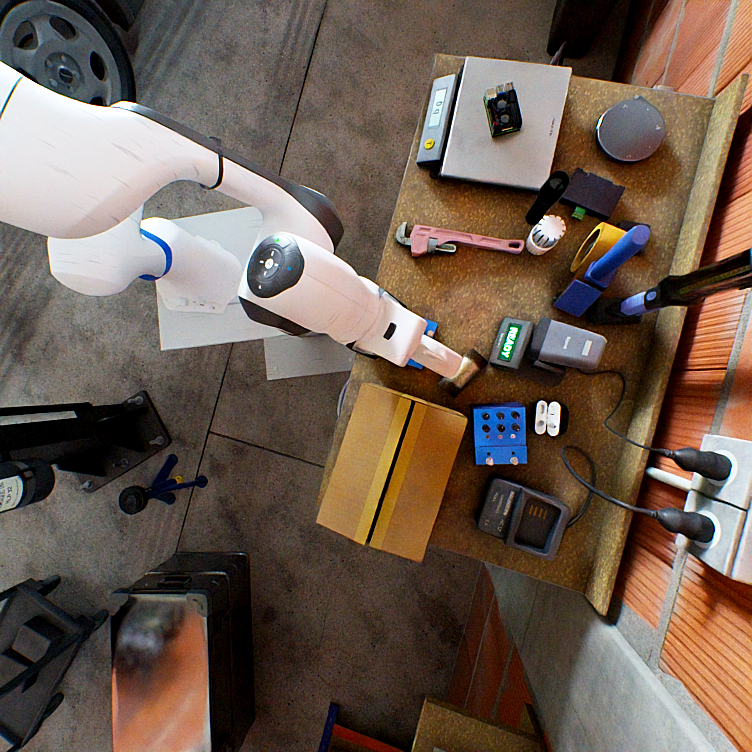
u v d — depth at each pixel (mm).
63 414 1434
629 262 724
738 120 703
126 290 1785
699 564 530
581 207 722
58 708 1745
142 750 1329
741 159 667
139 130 300
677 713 485
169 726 1321
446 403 753
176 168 328
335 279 361
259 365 1698
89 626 1579
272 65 1745
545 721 764
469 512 740
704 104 720
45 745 1745
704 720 462
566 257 738
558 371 688
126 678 1346
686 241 688
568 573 716
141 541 1730
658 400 654
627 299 657
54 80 1487
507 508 692
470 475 743
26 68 1375
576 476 583
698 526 462
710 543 461
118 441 1610
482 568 1520
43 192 262
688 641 514
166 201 1780
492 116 706
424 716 793
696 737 452
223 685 1413
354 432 633
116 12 1566
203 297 812
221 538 1688
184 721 1316
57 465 1555
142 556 1726
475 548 737
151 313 1767
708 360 616
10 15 1262
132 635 1349
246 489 1683
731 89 676
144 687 1337
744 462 445
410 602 1585
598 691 634
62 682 1747
